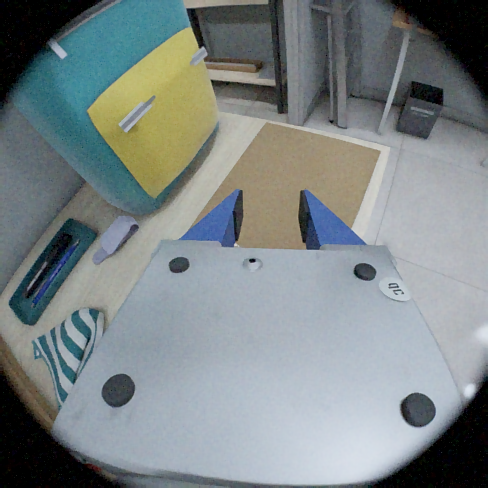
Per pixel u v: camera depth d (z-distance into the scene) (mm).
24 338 346
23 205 400
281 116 1856
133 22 252
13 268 415
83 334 313
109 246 385
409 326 51
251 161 435
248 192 403
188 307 59
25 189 395
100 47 233
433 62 1347
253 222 374
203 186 430
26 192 398
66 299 367
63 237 405
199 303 60
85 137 271
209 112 392
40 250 428
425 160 1451
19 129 348
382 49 1464
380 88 1703
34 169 398
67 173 458
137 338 52
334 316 55
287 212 372
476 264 1103
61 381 289
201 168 452
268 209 381
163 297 62
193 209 409
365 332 51
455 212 1254
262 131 469
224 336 52
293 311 57
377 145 411
